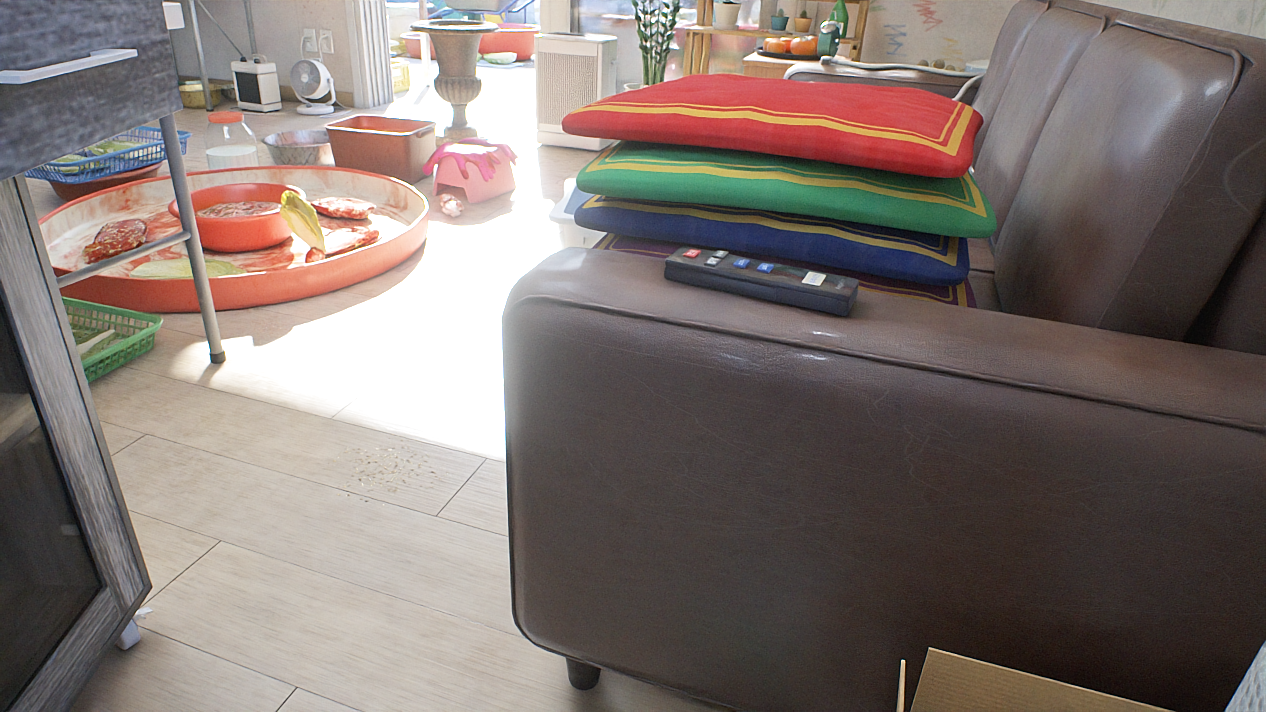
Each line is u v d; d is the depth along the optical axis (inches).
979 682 25.49
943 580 26.77
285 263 88.65
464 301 81.54
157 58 27.16
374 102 173.83
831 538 27.55
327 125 118.06
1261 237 25.09
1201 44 27.65
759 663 31.38
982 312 26.89
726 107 32.43
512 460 31.75
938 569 26.65
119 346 64.66
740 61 145.81
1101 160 29.97
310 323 75.45
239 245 89.64
